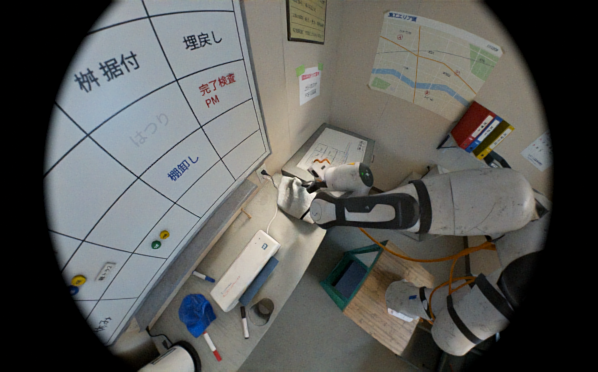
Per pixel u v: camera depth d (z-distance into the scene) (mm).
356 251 898
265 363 551
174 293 343
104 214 117
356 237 1311
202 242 377
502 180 60
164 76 151
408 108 785
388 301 368
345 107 1121
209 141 326
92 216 94
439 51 390
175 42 131
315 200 307
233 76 289
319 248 1262
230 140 395
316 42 505
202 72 214
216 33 182
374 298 398
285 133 709
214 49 203
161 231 260
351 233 1344
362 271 898
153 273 242
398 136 1001
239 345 263
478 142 421
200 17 133
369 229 1355
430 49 417
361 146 976
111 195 129
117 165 132
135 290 179
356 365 507
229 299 328
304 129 904
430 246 1114
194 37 153
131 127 138
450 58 373
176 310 302
